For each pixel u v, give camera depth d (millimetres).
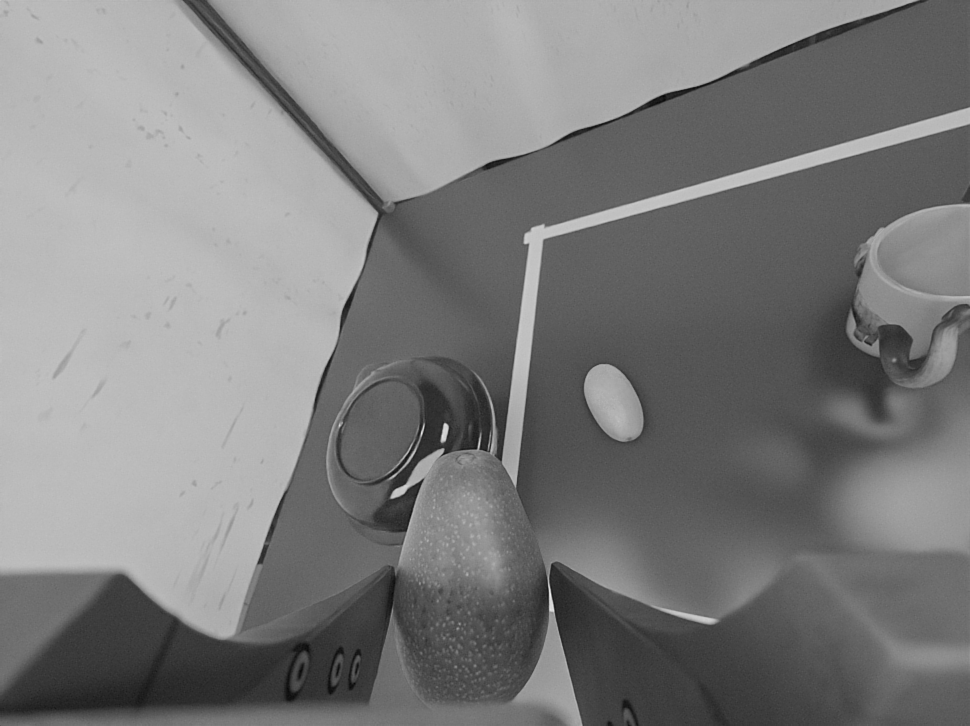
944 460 285
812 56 501
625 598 90
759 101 509
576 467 412
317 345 697
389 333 667
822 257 387
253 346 602
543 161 674
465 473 131
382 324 688
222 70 598
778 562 303
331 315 743
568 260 546
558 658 344
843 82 463
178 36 546
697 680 54
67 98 441
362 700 100
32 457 389
